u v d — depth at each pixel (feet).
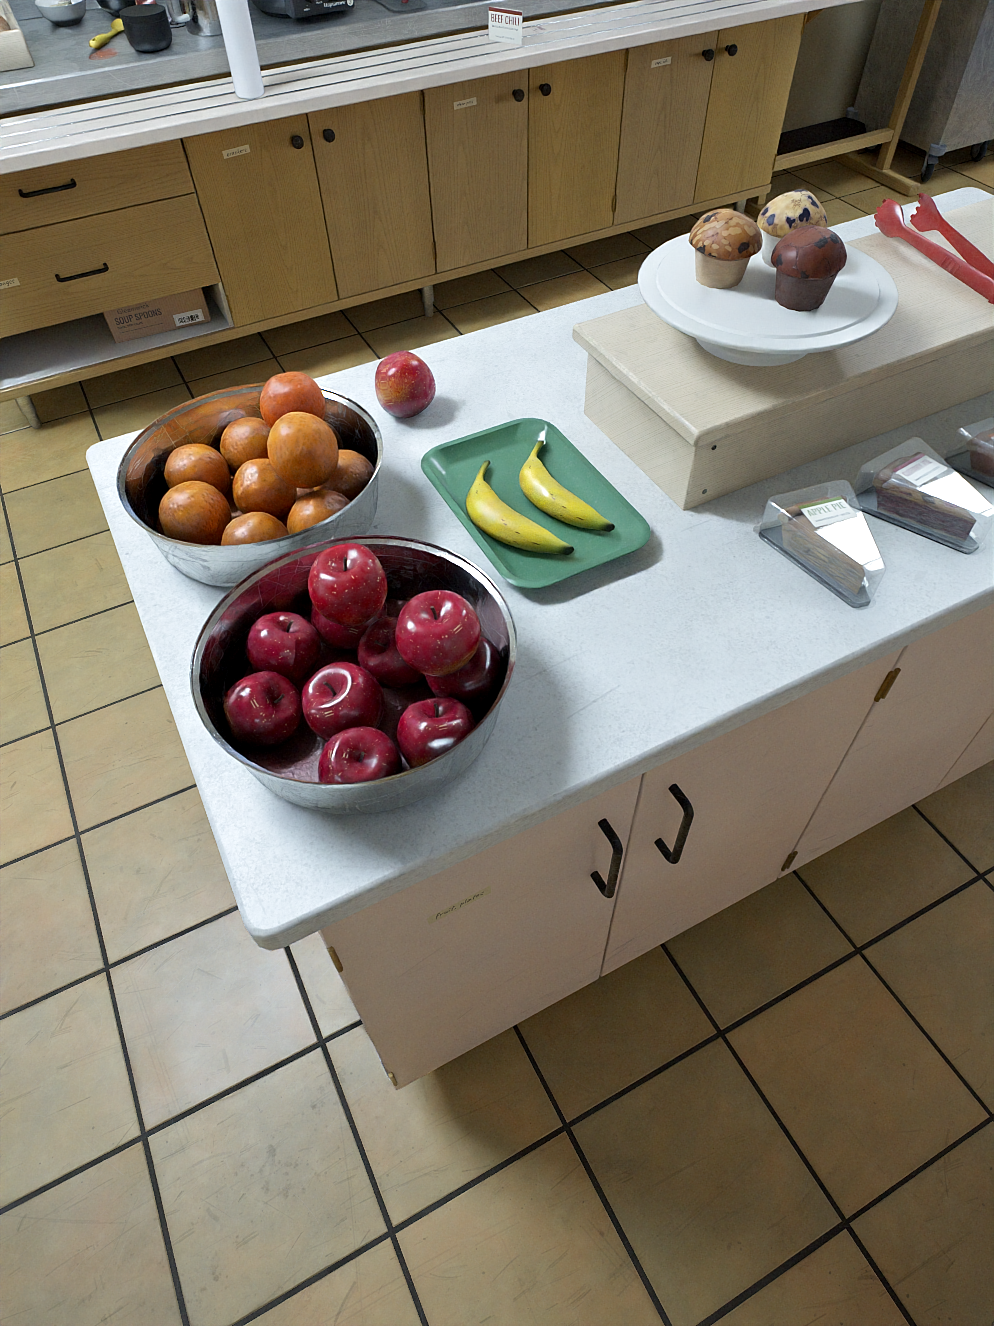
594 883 3.422
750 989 4.910
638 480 3.263
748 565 2.953
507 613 2.482
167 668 2.723
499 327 4.009
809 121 12.369
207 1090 4.641
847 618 2.785
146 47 6.806
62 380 8.200
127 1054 4.776
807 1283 4.034
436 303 10.049
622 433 3.321
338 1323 3.984
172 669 2.720
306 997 4.952
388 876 2.250
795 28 9.229
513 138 8.618
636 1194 4.281
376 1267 4.117
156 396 8.953
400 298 10.148
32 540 7.553
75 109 6.653
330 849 2.301
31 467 8.229
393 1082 3.982
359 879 2.243
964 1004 4.825
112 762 6.026
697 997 4.894
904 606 2.812
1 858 5.566
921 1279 4.033
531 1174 4.349
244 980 5.017
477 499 3.026
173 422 3.169
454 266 9.295
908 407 3.360
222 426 3.306
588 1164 4.376
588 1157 4.391
